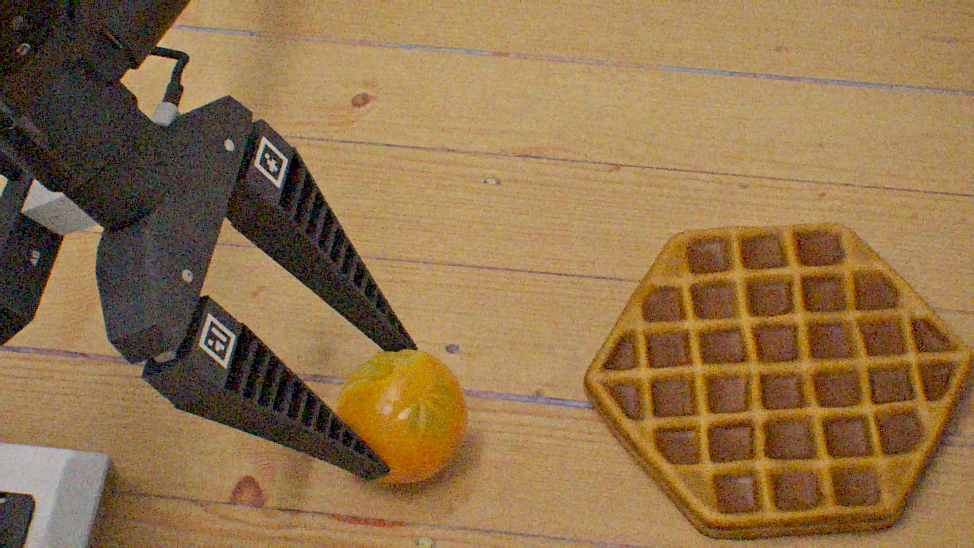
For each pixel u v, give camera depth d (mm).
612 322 1183
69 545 1098
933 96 1263
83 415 1162
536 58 1291
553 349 1175
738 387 1140
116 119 974
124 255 989
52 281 1212
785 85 1272
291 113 1274
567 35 1300
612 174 1240
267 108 1277
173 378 995
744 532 1097
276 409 1035
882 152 1242
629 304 1167
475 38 1301
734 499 1103
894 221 1214
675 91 1272
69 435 1155
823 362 1141
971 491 1116
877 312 1158
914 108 1259
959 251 1201
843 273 1174
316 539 1115
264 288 1204
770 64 1281
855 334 1151
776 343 1156
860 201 1223
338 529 1118
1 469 1124
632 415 1134
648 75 1280
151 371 999
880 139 1247
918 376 1134
